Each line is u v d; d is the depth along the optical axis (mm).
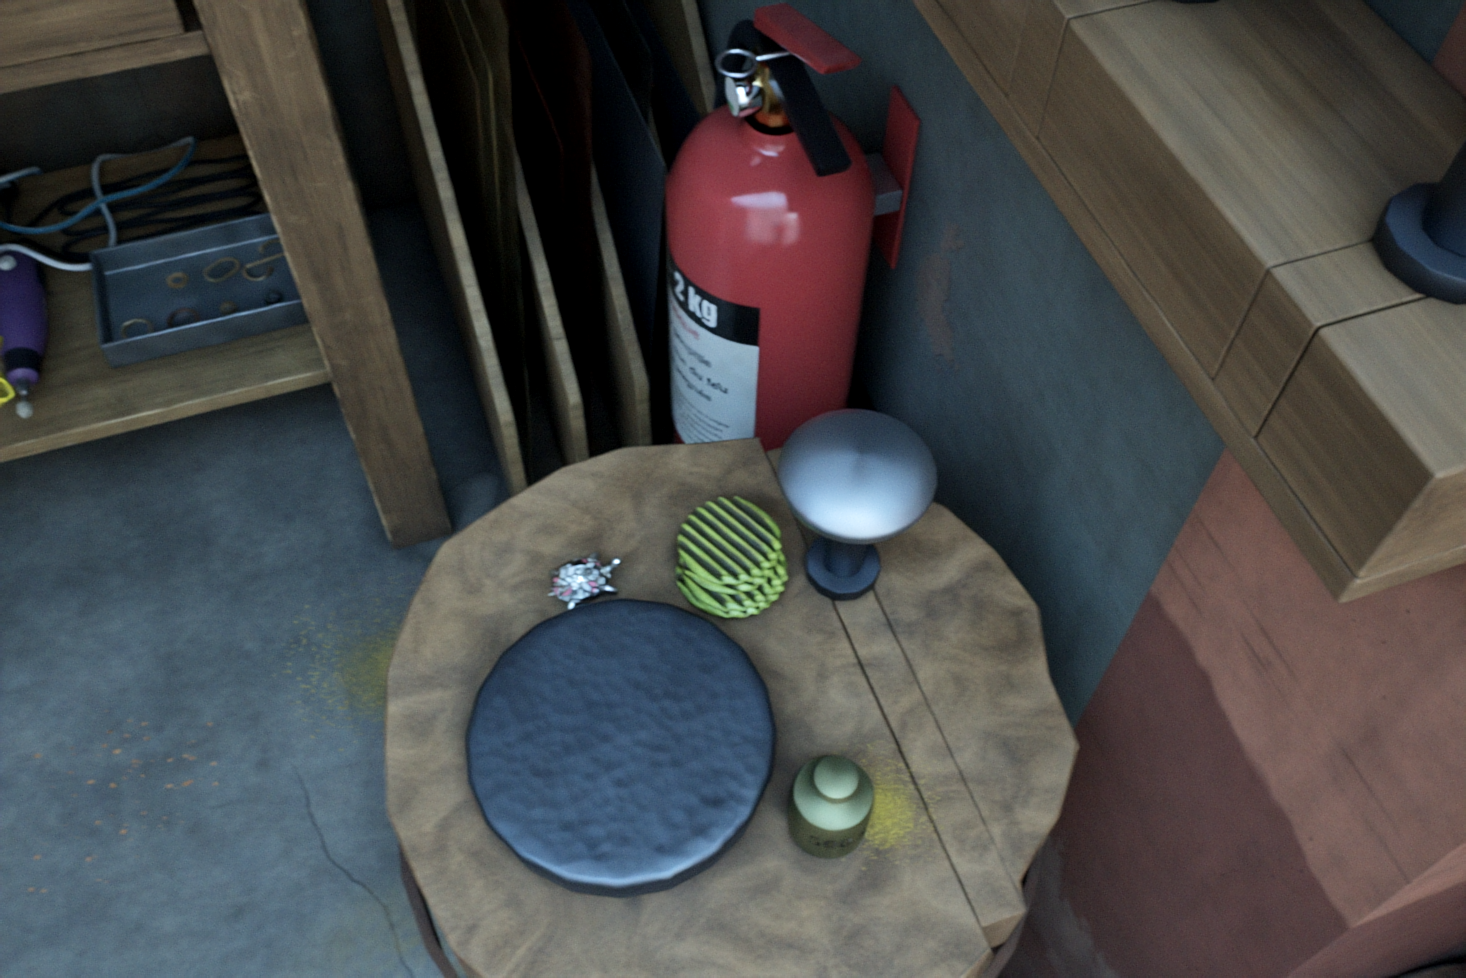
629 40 1224
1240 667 679
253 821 1299
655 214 1267
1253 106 441
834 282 901
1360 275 396
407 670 734
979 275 854
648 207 1286
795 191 848
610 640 714
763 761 675
